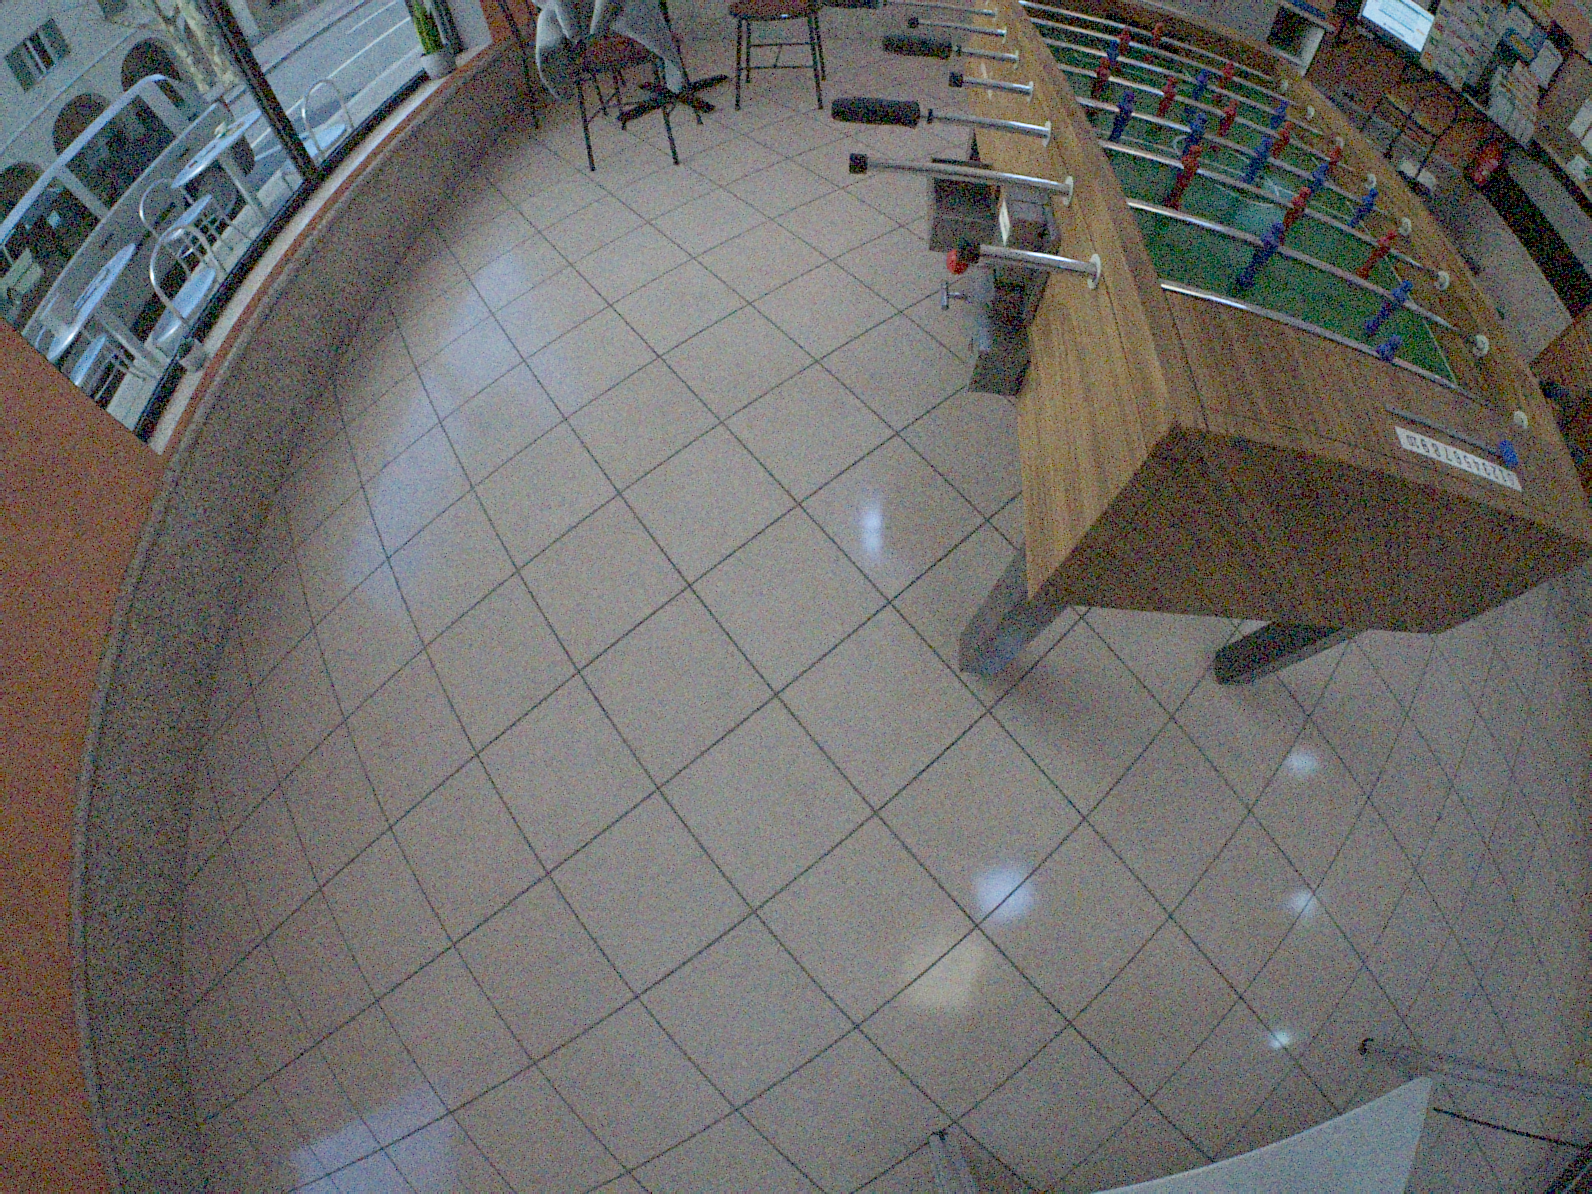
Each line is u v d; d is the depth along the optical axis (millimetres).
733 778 1124
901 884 1049
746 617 1245
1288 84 791
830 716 1170
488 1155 784
